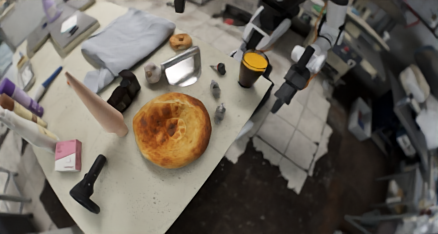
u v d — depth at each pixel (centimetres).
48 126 41.6
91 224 33.0
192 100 45.1
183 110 45.2
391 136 144.4
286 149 143.0
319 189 130.5
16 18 43.4
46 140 33.0
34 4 52.5
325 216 119.7
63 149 36.9
